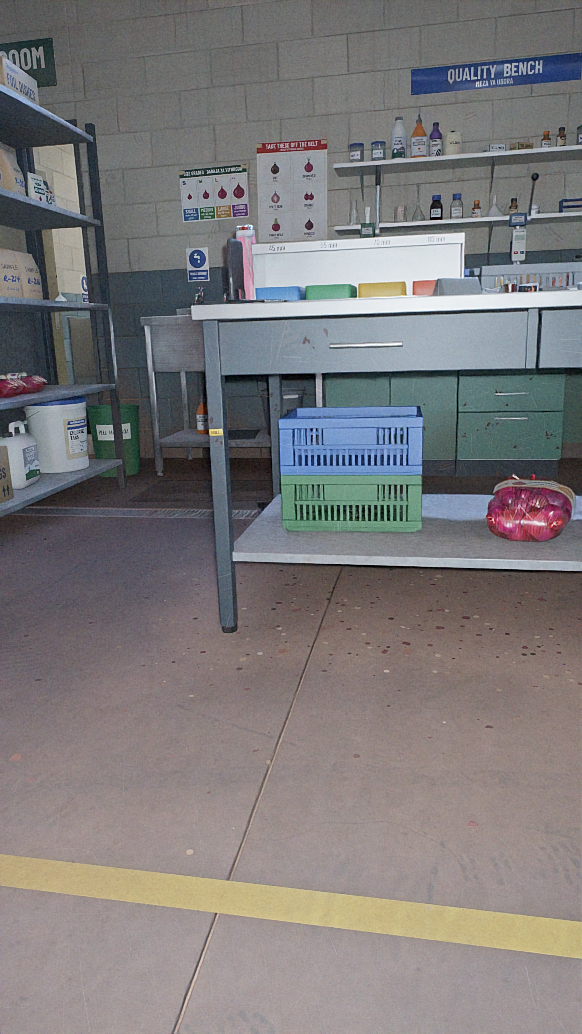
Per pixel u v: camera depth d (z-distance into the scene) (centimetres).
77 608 213.6
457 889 102.0
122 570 247.3
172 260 441.7
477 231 405.6
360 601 211.8
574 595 211.1
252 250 184.1
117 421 374.5
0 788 128.6
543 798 121.0
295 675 167.4
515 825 114.7
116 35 415.7
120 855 110.9
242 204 425.3
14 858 110.9
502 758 132.6
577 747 135.3
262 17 399.1
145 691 162.1
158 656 179.7
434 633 187.9
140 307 452.7
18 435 311.5
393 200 409.8
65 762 135.8
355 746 138.0
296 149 412.2
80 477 333.9
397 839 112.4
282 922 97.3
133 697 159.6
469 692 157.0
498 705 151.2
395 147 388.7
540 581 223.5
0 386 291.7
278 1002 85.7
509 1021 82.4
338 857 109.0
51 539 288.8
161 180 431.1
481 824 115.2
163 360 394.7
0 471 283.2
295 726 145.7
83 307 334.4
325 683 163.1
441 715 148.0
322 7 392.3
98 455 414.3
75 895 103.2
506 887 102.1
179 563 252.9
